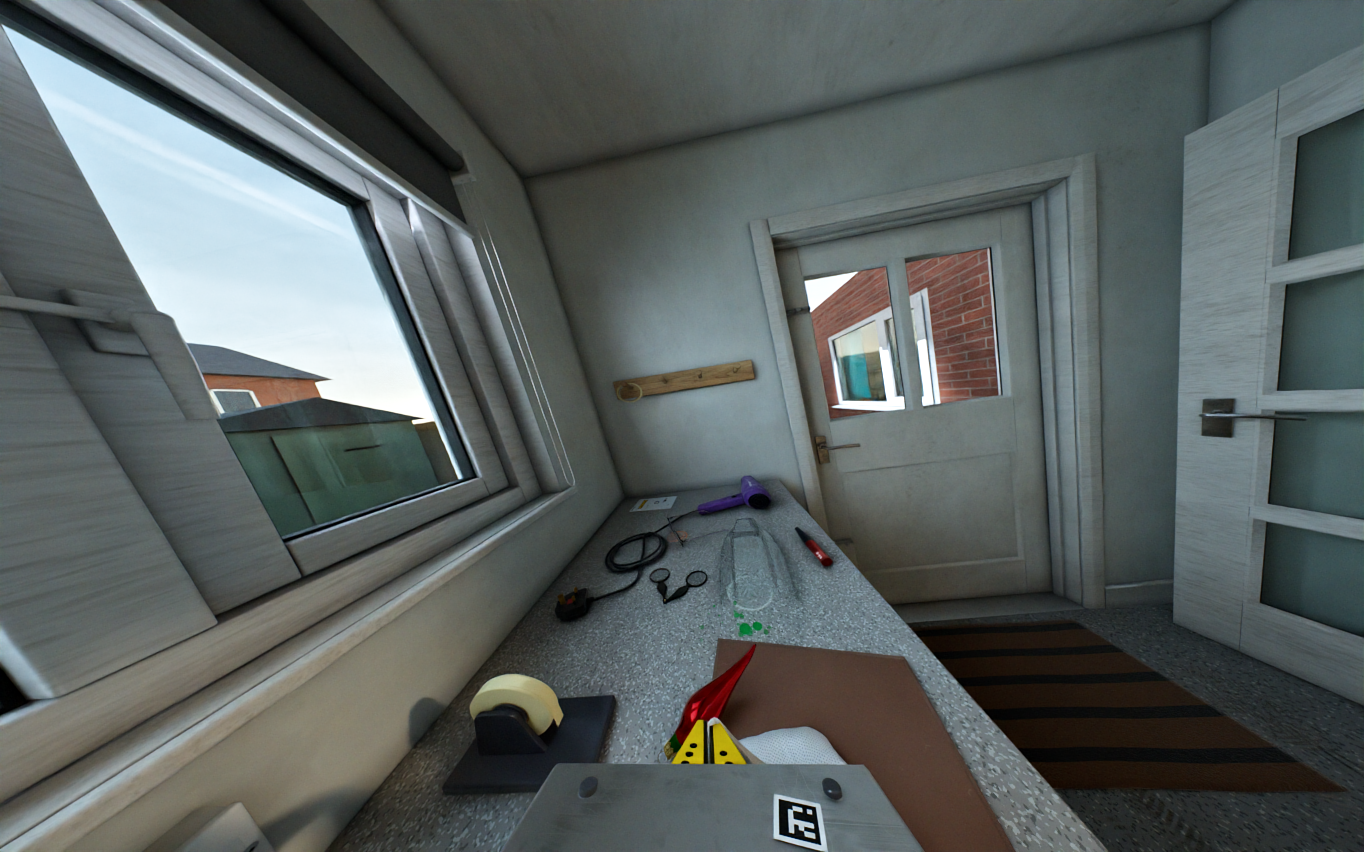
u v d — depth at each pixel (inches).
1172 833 20.38
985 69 28.74
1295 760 22.73
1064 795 22.84
